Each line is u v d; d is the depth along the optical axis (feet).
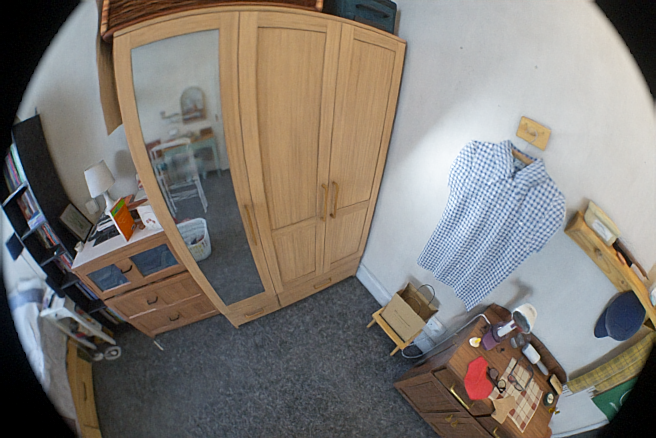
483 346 1.910
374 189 3.862
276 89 1.846
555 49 0.646
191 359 3.260
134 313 2.569
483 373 1.601
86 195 1.843
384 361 3.957
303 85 1.976
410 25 1.975
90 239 1.813
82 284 1.871
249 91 1.682
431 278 3.496
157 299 2.761
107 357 2.131
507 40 1.071
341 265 4.947
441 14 1.505
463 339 2.287
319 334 4.438
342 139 2.752
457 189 2.277
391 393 3.313
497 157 1.652
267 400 2.984
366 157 3.261
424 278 3.660
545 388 1.113
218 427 2.176
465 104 1.990
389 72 2.411
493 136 1.846
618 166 0.518
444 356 2.323
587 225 0.864
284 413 2.810
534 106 1.233
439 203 2.933
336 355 4.045
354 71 2.161
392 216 3.984
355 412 2.965
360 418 2.850
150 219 2.248
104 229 2.011
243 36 1.247
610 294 0.670
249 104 1.774
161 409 1.946
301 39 1.576
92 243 1.811
